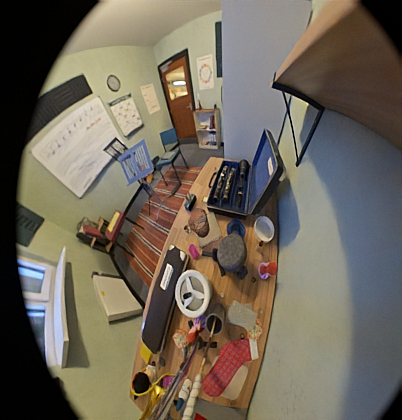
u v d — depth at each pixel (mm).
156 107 1252
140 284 836
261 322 258
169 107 1564
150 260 999
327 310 87
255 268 350
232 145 751
